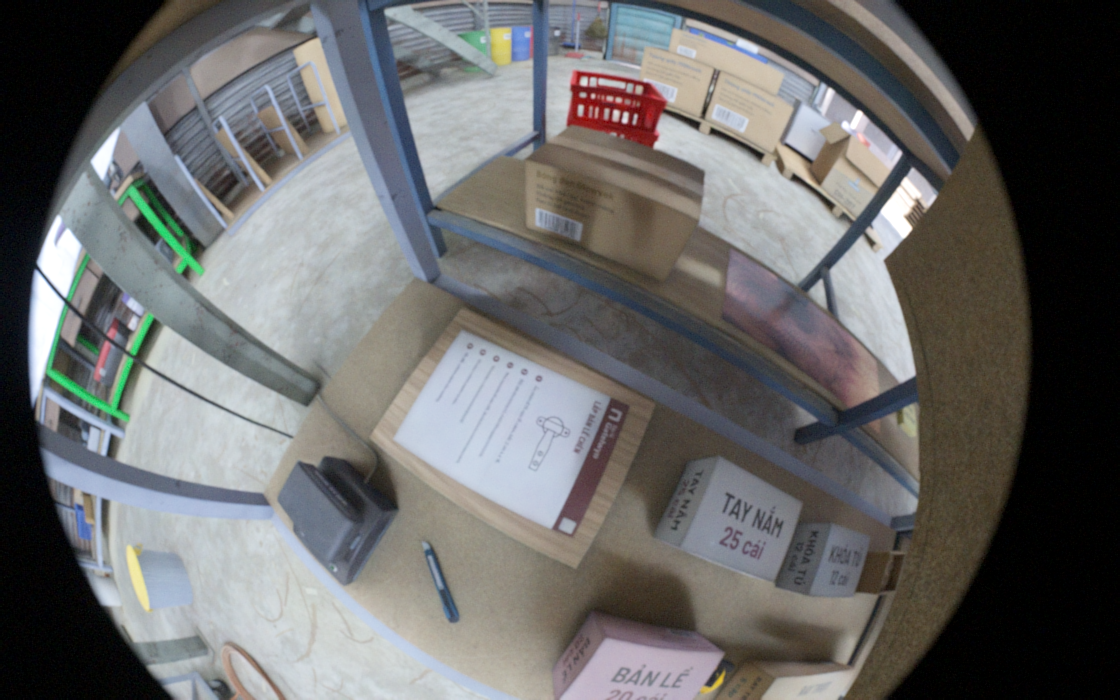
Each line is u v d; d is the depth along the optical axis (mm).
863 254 1006
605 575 315
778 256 881
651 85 734
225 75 515
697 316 533
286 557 426
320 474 296
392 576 307
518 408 412
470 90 1778
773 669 135
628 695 158
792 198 1155
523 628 278
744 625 236
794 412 597
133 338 512
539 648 260
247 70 669
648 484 374
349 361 465
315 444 393
